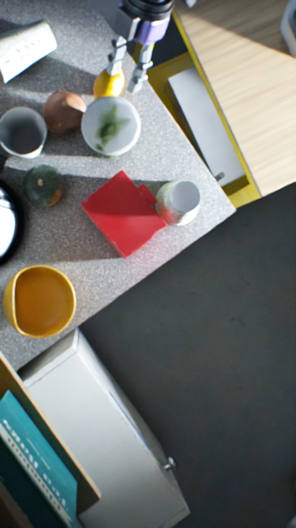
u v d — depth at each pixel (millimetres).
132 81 1052
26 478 634
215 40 1302
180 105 1963
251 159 1305
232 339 2220
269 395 2228
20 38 1210
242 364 2222
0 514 475
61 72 1279
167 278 2206
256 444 2223
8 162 1270
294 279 2239
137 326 2197
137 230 1211
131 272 1285
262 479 2223
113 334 2190
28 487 634
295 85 1313
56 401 1520
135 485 1531
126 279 1285
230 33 1305
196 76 1967
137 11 948
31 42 1216
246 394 2222
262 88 1308
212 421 2212
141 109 1291
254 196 1355
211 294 2217
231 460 2216
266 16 1310
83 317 1277
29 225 1272
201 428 2209
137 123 1139
